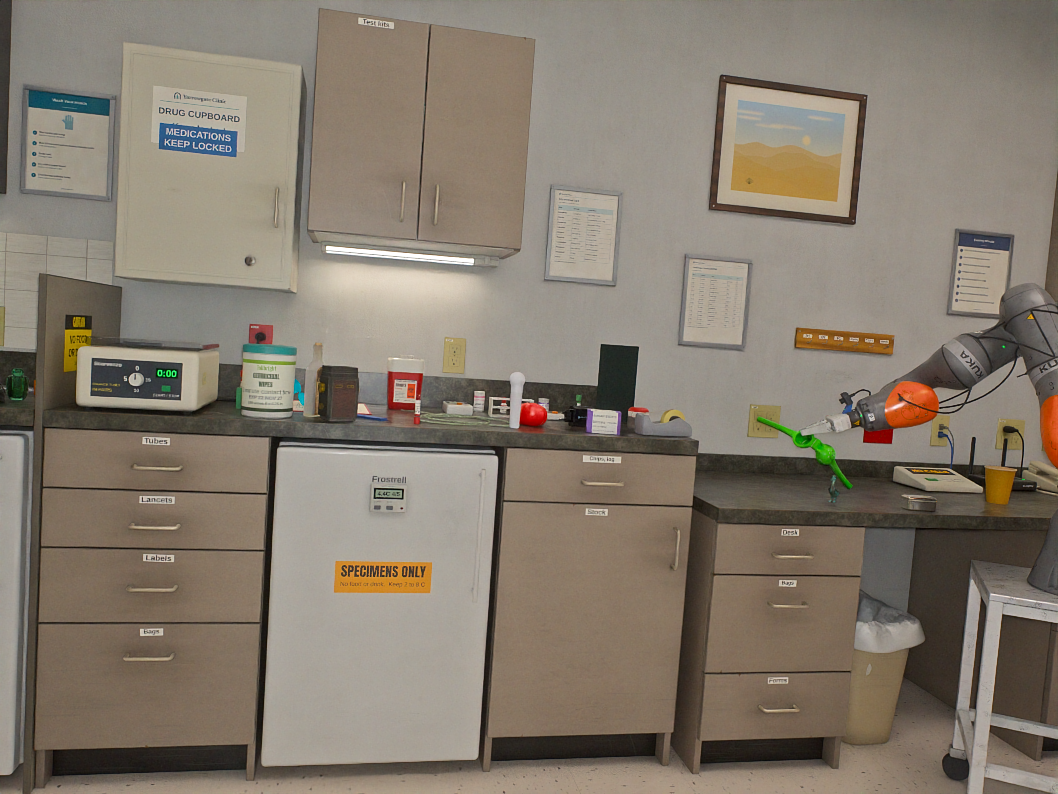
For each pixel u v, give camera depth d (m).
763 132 2.797
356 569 2.055
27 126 2.361
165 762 2.070
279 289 2.334
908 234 2.937
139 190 2.216
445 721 2.130
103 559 1.934
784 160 2.819
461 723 2.139
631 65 2.696
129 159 2.206
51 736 1.942
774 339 2.868
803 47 2.807
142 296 2.462
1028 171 3.012
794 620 2.241
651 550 2.199
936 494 2.665
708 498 2.302
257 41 2.470
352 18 2.231
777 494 2.450
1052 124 3.016
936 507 2.415
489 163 2.332
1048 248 3.052
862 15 2.840
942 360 2.279
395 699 2.100
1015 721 2.242
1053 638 2.418
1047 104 3.006
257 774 2.091
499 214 2.349
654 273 2.765
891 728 2.610
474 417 2.374
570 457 2.136
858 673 2.441
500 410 2.627
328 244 2.469
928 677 2.921
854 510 2.273
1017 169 3.002
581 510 2.153
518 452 2.108
